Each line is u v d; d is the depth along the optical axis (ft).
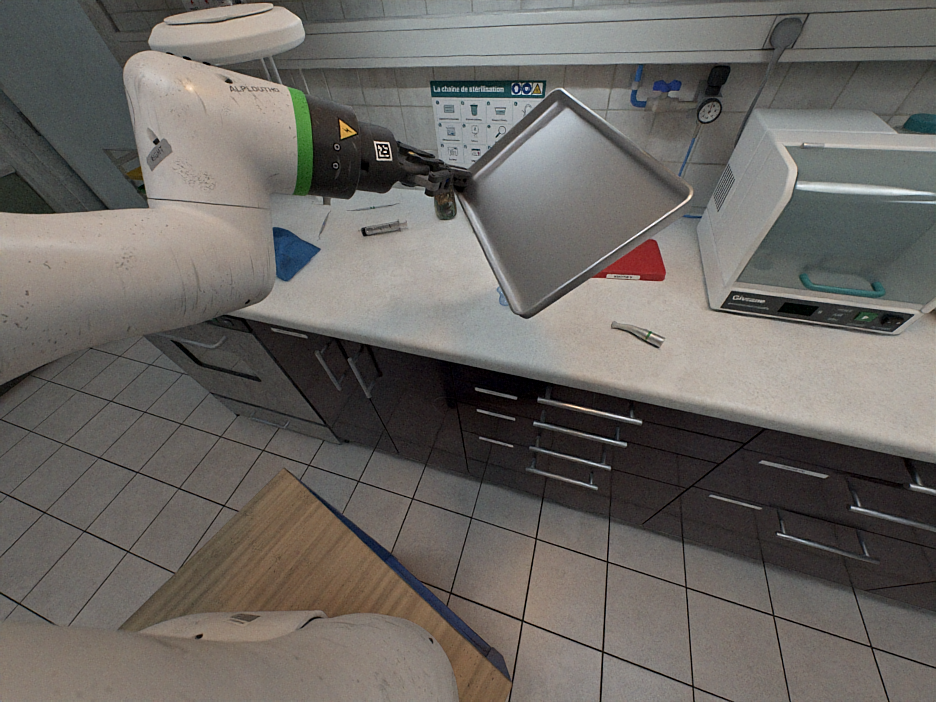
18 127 5.185
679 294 2.411
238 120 1.027
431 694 0.676
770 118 2.068
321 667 0.448
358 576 1.646
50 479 5.051
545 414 2.586
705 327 2.204
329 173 1.235
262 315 2.627
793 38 1.982
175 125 0.965
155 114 0.953
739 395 1.881
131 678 0.211
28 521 4.680
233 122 1.022
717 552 3.902
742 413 1.845
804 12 1.953
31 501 4.857
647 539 4.031
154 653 0.249
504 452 3.410
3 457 5.343
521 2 2.390
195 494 4.759
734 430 2.116
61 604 4.029
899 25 1.889
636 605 3.652
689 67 2.376
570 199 1.265
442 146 3.276
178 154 0.987
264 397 4.343
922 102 2.177
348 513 4.453
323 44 2.800
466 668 1.413
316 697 0.385
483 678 1.390
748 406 1.837
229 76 1.032
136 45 3.281
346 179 1.279
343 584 1.630
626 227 1.084
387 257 2.944
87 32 5.685
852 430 1.722
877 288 1.822
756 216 1.899
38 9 5.142
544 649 3.480
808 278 1.897
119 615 3.920
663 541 4.007
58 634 0.211
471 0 2.460
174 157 0.988
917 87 2.138
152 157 0.991
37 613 3.992
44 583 4.183
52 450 5.361
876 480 2.065
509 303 1.189
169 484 4.878
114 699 0.191
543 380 2.160
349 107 1.254
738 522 3.014
